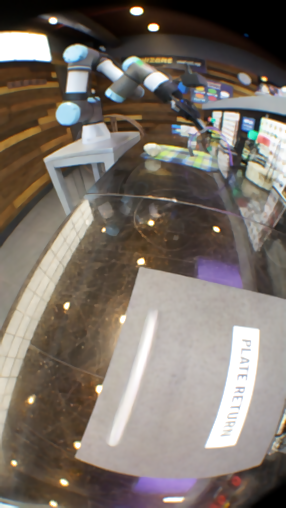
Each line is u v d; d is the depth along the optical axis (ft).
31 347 0.434
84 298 0.512
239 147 1.504
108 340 0.430
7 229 4.617
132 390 0.238
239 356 0.325
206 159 1.132
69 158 1.477
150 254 0.576
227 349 0.347
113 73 0.690
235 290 0.437
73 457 0.222
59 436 0.267
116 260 0.579
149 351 0.279
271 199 0.750
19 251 4.203
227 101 1.199
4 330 0.472
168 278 0.496
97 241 0.643
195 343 0.377
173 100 0.647
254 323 0.365
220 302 0.426
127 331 0.423
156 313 0.324
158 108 6.256
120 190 0.855
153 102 5.936
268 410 0.189
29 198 5.235
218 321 0.396
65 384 0.366
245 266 0.495
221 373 0.314
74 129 5.846
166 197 0.771
